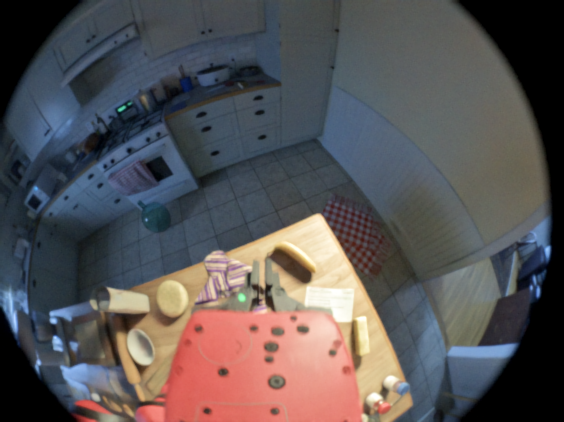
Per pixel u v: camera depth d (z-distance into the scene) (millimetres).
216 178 1886
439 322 894
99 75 691
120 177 1088
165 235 1559
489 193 403
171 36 690
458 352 528
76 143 1007
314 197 1699
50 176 788
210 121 1318
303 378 51
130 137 970
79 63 337
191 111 1157
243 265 489
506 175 248
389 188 1331
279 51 984
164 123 1063
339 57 1076
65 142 877
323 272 482
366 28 631
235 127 1483
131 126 1069
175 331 397
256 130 1612
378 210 1564
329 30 853
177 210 1700
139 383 268
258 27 884
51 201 786
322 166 1906
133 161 1080
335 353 64
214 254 530
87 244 1510
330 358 61
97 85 755
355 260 1353
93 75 641
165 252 1469
